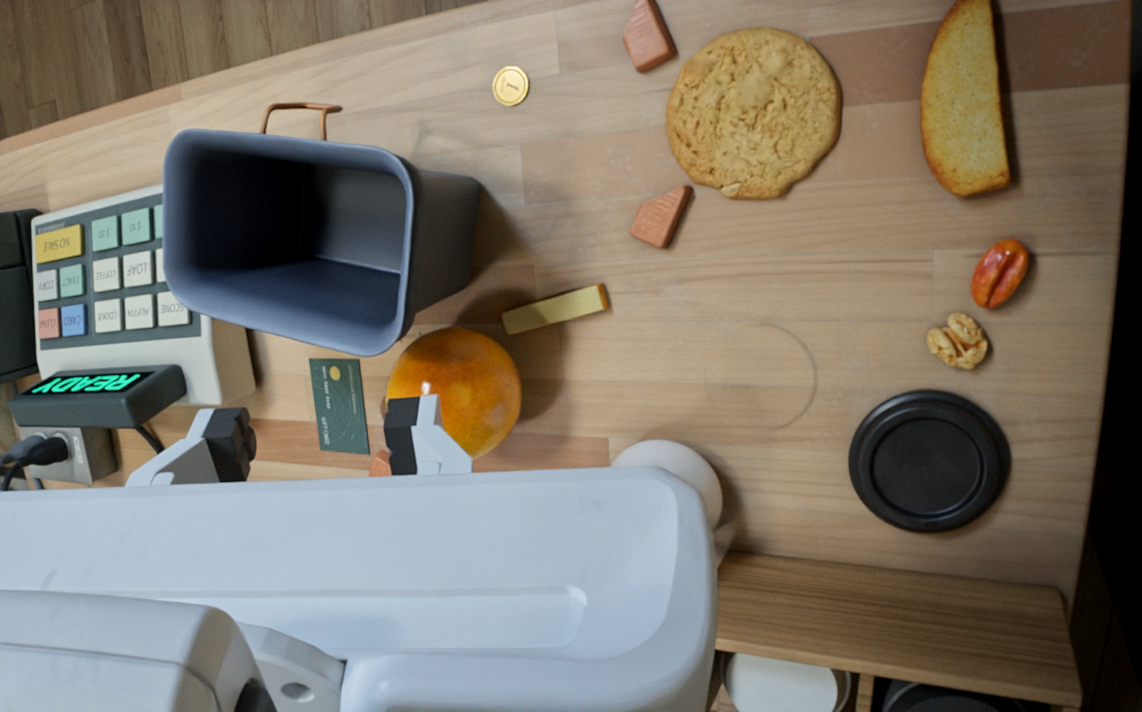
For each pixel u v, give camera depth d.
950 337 0.463
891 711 0.446
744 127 0.492
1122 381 0.780
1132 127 0.753
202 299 0.635
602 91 0.545
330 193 0.692
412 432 0.235
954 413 0.467
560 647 0.158
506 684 0.142
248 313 0.611
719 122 0.500
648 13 0.501
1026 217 0.426
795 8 0.461
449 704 0.143
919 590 0.495
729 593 0.531
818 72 0.459
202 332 0.755
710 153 0.509
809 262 0.504
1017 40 0.402
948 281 0.460
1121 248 0.801
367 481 0.206
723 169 0.508
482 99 0.595
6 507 0.225
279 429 0.813
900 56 0.438
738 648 0.477
